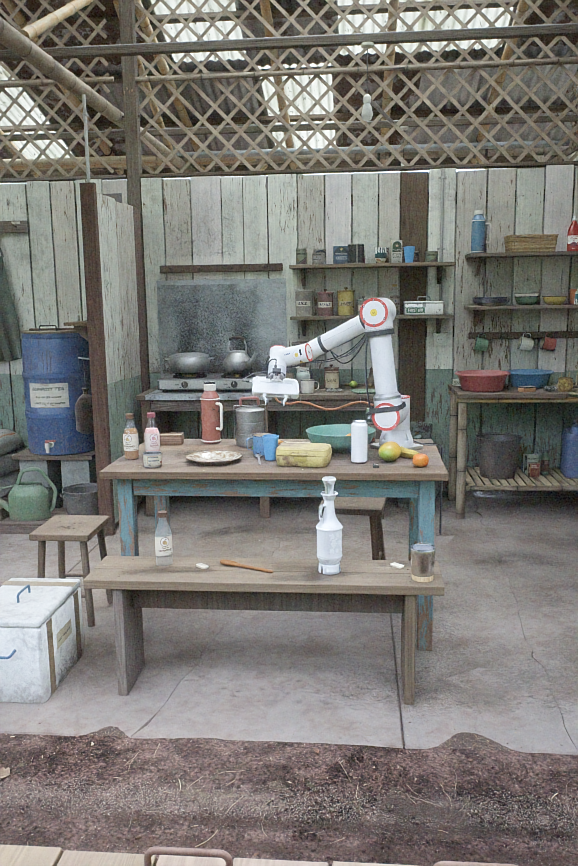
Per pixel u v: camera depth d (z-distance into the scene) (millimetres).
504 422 5340
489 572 3998
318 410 4903
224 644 3216
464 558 4215
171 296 5391
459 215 5130
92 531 3348
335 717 2646
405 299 5257
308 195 5195
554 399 4780
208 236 5301
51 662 2819
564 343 5212
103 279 4542
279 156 7751
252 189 5221
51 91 7001
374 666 3005
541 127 7537
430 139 7765
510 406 5317
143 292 5391
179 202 5279
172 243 5332
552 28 3854
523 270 5154
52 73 4105
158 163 7413
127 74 5165
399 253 5133
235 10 5884
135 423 5199
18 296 5495
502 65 4968
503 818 2125
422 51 6349
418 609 3102
